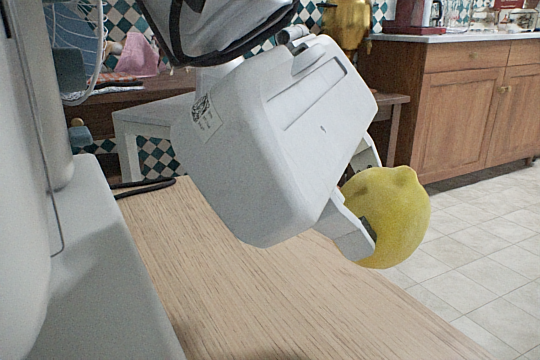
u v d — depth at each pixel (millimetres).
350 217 210
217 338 274
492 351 1216
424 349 264
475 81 2089
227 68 950
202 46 221
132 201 481
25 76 74
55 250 234
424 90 1923
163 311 189
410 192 231
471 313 1374
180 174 1988
